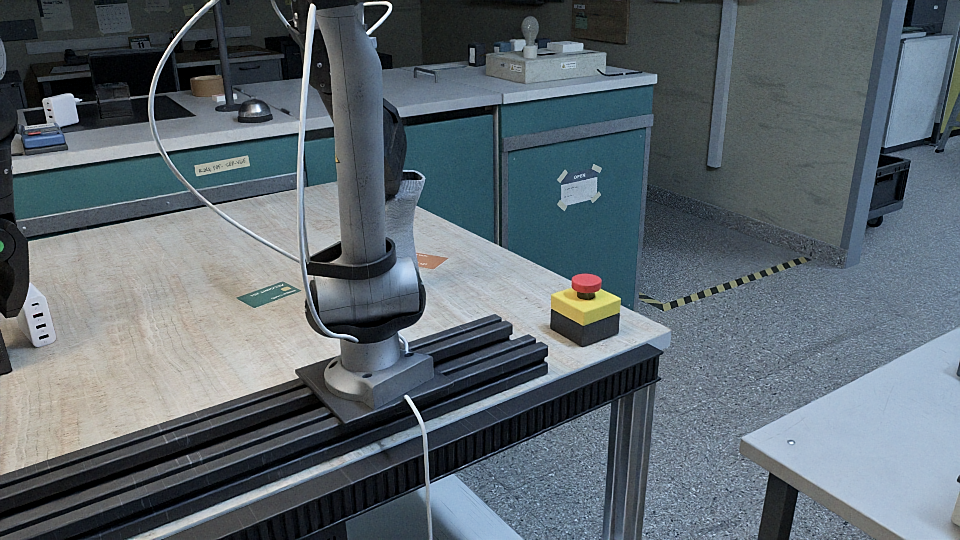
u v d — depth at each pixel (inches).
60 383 36.69
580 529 73.14
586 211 97.05
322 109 77.01
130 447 29.17
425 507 62.89
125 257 52.14
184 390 35.98
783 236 139.98
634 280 106.37
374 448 31.57
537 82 90.17
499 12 201.55
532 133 88.02
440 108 80.29
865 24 118.13
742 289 123.88
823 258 133.71
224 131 68.70
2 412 34.35
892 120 197.85
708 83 147.57
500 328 38.07
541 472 81.31
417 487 31.84
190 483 27.46
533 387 35.91
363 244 29.33
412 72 99.69
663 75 157.12
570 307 39.26
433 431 32.84
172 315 43.56
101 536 26.07
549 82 90.33
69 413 34.24
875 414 39.65
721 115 144.79
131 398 35.37
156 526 27.20
